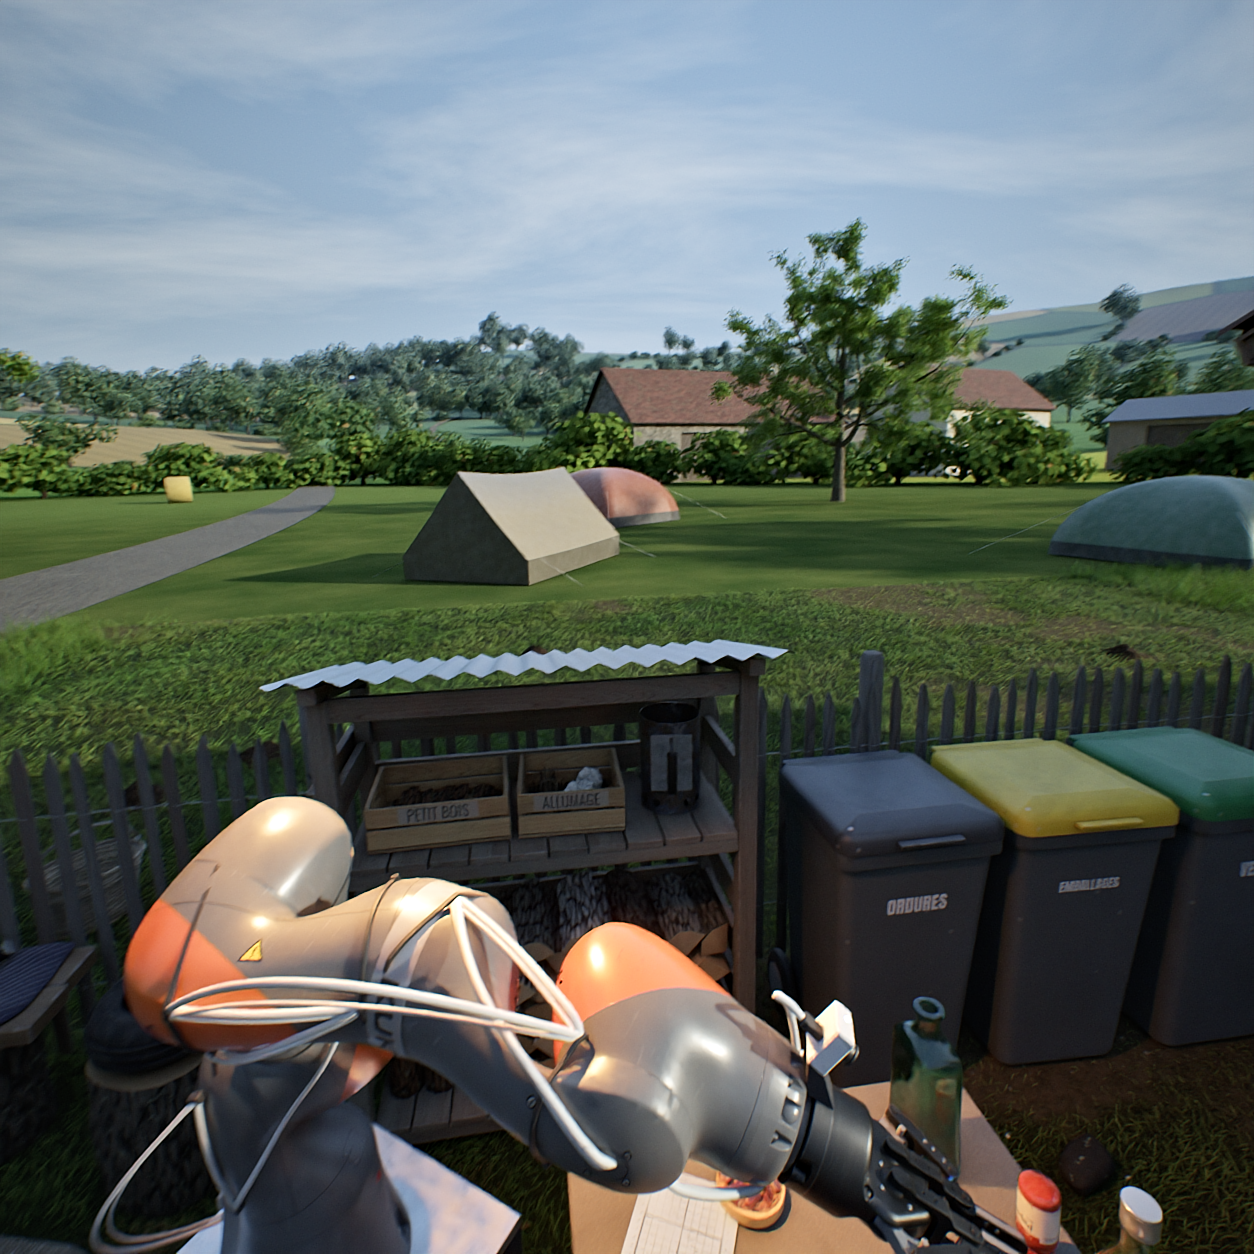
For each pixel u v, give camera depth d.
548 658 2.038
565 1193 1.807
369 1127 1.016
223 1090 0.864
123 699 5.790
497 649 7.072
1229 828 1.978
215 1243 1.059
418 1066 1.980
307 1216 0.910
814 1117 0.519
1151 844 1.976
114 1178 1.786
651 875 2.335
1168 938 2.125
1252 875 2.063
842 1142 0.512
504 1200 1.794
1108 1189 1.809
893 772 2.136
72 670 6.685
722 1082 0.510
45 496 48.758
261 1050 0.582
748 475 45.626
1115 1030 2.146
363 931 0.583
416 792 1.999
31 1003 1.917
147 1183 1.768
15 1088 1.959
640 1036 0.506
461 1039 0.528
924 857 1.852
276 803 0.706
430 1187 1.122
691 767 1.916
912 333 26.477
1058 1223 0.854
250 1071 0.865
